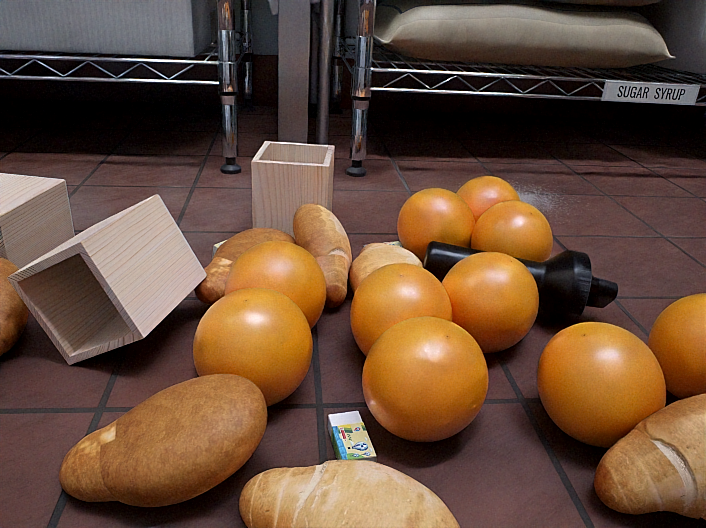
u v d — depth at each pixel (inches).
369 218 29.09
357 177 34.75
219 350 14.55
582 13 34.92
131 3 30.56
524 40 34.53
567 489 14.16
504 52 34.93
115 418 15.50
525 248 21.65
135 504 12.31
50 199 21.87
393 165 37.32
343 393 16.97
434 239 22.91
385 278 16.96
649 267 25.80
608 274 24.94
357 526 10.85
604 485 13.18
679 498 12.67
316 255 20.64
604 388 13.88
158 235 18.07
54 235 22.37
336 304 20.59
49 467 13.87
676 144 47.08
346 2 46.09
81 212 27.79
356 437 14.72
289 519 11.57
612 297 20.04
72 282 18.17
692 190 36.28
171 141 39.51
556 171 38.20
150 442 12.43
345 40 47.28
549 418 16.46
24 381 16.61
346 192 32.30
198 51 33.12
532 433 15.88
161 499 12.19
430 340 13.95
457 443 15.39
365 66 32.12
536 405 16.94
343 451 14.27
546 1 35.30
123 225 16.86
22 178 22.52
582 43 34.99
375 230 27.78
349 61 49.93
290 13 31.32
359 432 14.89
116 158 35.54
